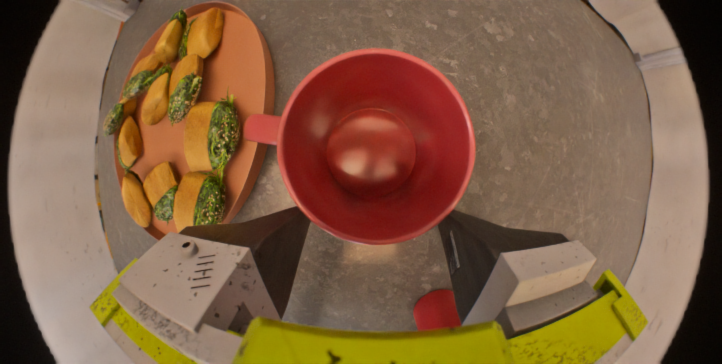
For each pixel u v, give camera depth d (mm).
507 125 164
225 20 156
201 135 144
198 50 139
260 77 165
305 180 99
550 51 147
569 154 163
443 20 152
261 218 78
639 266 155
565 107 156
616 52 123
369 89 116
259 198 181
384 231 90
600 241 174
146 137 176
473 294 56
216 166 153
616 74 133
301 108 85
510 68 155
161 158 179
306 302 194
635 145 147
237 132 157
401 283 187
